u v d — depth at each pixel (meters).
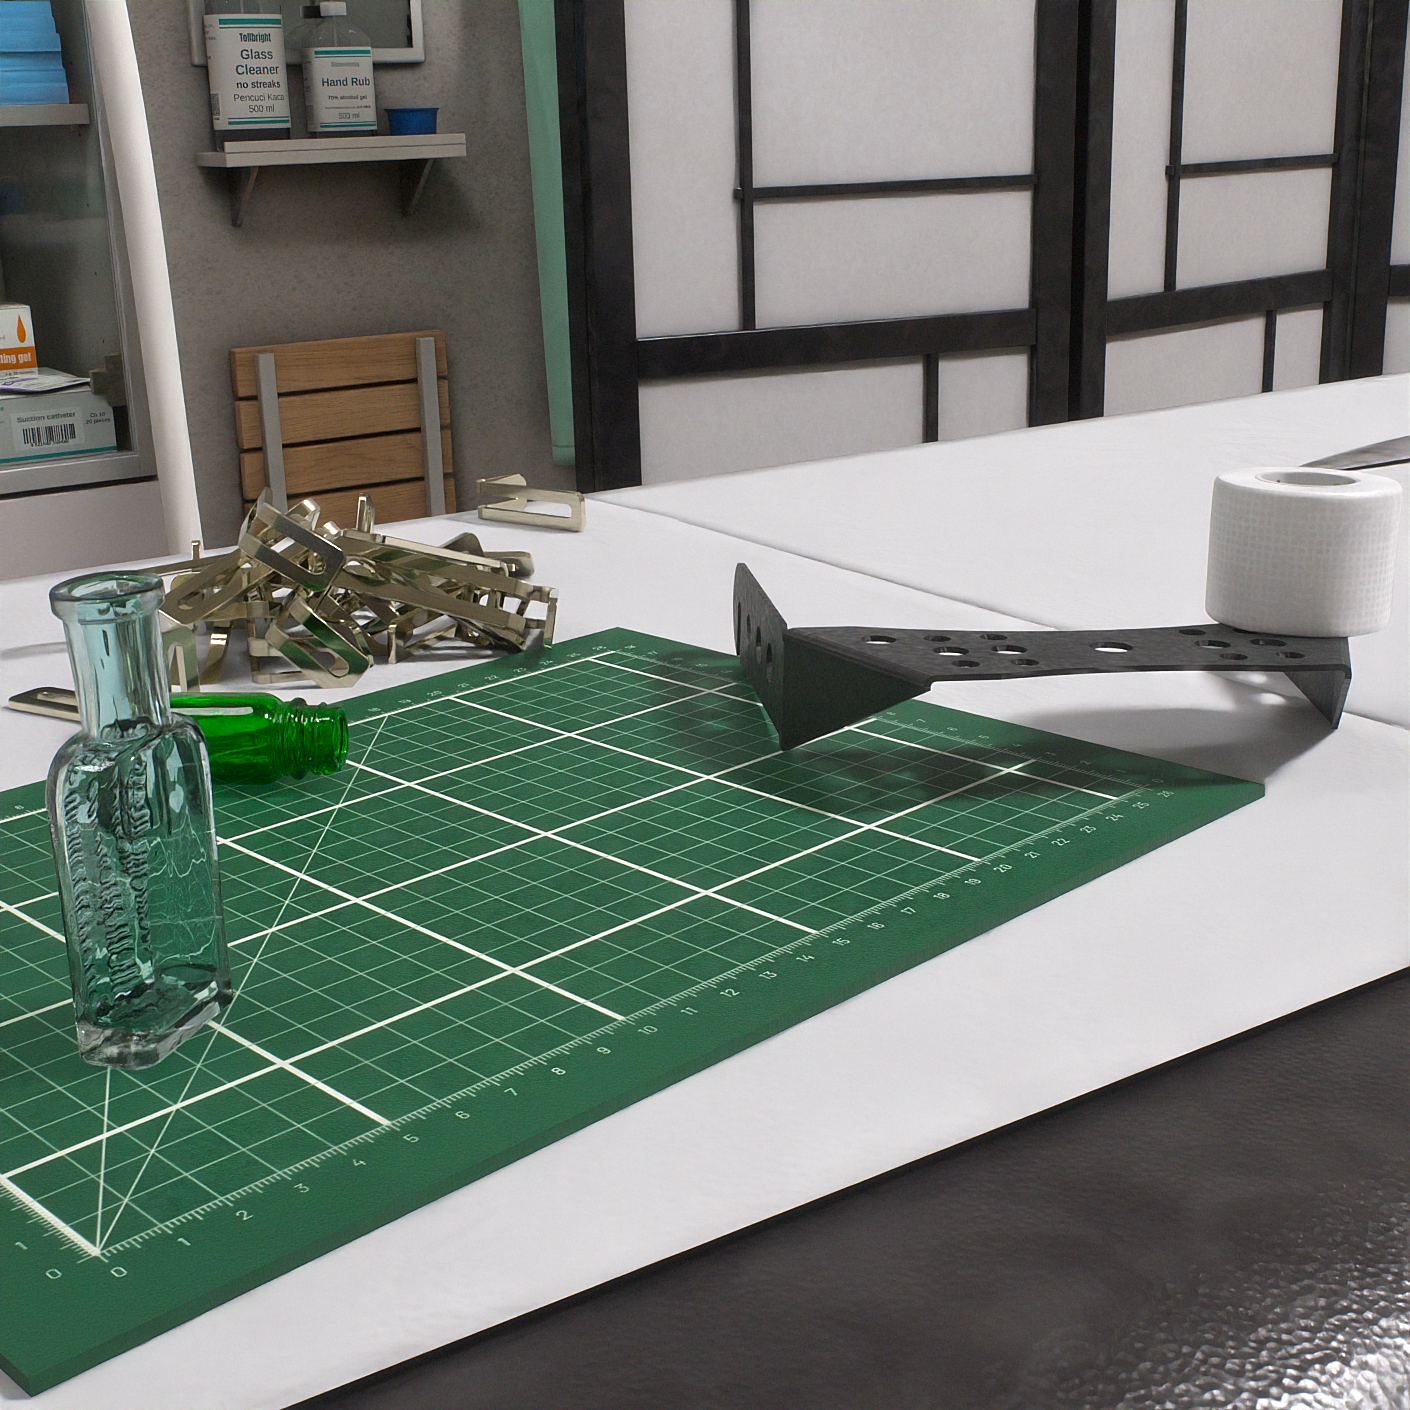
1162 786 0.451
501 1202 0.294
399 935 0.382
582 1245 0.282
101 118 1.788
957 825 0.431
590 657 0.569
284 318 2.386
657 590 0.657
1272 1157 0.307
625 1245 0.282
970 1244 0.286
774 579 0.668
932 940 0.373
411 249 2.456
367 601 0.587
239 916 0.393
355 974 0.365
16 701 0.543
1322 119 1.852
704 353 1.523
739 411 1.557
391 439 2.463
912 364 1.608
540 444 2.621
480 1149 0.303
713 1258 0.283
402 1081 0.325
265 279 2.362
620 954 0.371
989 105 1.576
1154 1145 0.311
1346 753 0.479
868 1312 0.271
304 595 0.560
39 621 0.639
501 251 2.525
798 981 0.357
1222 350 1.816
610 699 0.529
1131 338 1.720
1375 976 0.360
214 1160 0.302
